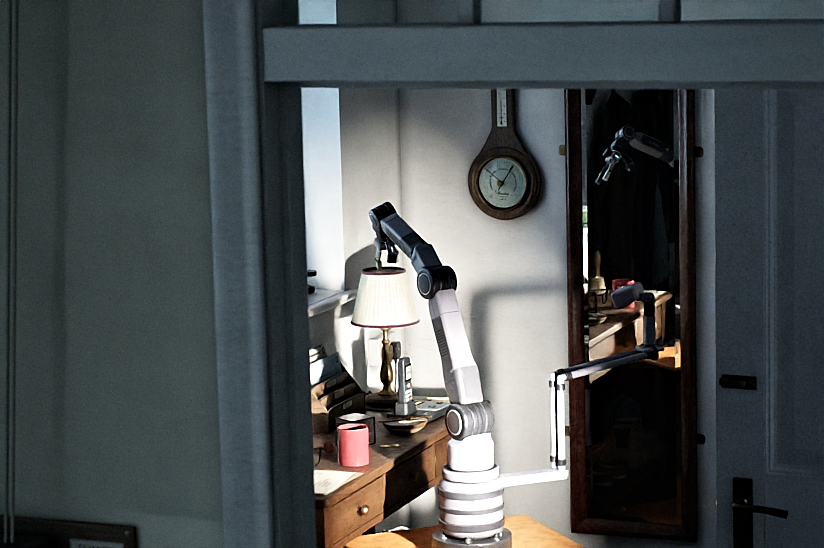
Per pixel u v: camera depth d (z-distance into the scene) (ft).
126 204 10.023
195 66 9.793
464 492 18.330
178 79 9.833
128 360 10.140
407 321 21.333
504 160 22.641
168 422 10.111
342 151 21.751
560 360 22.835
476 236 22.973
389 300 21.272
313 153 21.816
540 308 22.831
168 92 9.861
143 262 10.035
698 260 22.139
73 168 10.097
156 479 10.179
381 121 22.642
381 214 19.162
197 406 10.043
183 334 10.015
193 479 10.107
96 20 9.941
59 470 10.364
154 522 10.217
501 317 23.004
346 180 21.865
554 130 22.491
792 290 14.766
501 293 22.964
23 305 10.303
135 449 10.196
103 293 10.136
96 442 10.267
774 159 14.711
